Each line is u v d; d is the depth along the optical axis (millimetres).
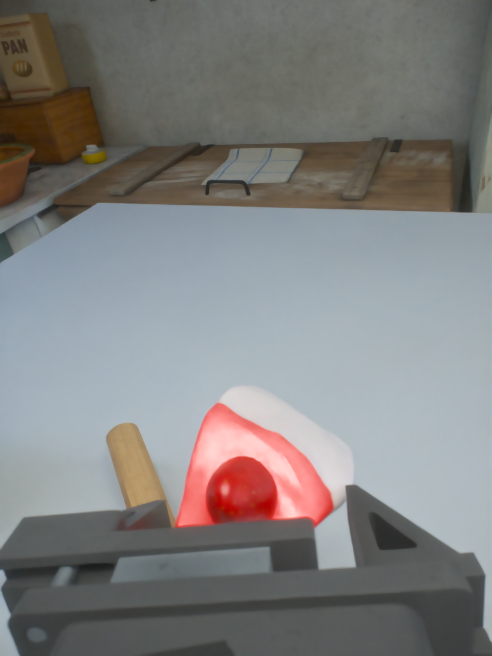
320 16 1371
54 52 1596
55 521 133
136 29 1578
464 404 479
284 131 1599
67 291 787
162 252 876
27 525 133
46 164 1722
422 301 644
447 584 98
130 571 116
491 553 352
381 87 1422
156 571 114
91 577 125
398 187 1105
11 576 128
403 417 473
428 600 98
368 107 1467
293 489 163
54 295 780
